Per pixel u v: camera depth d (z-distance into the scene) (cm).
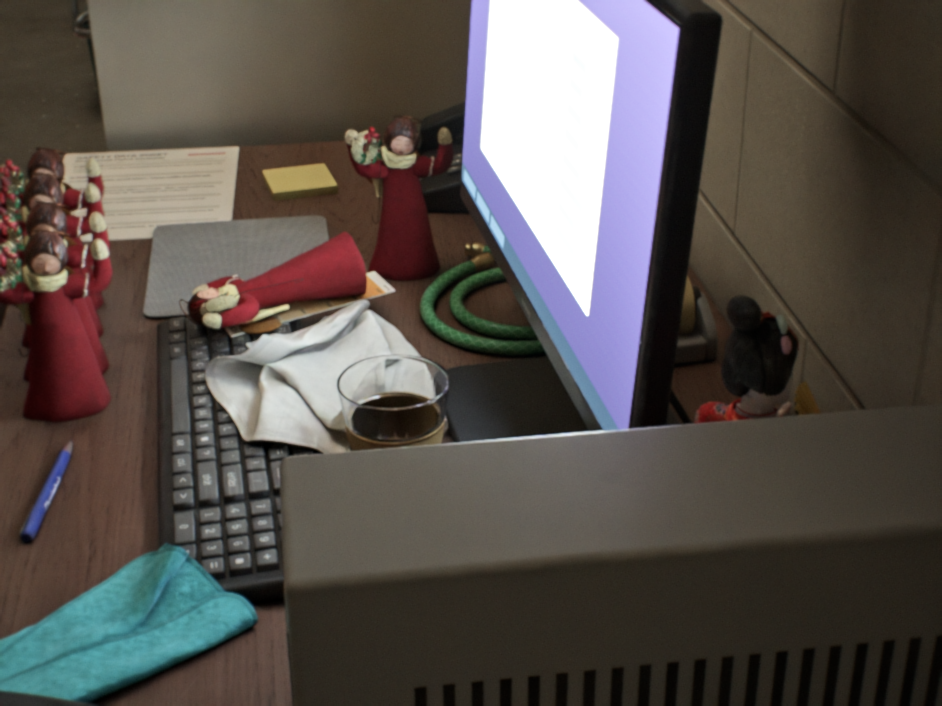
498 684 61.3
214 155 182.9
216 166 179.5
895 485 63.3
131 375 132.8
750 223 133.0
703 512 61.6
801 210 119.6
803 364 121.8
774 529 60.5
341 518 61.5
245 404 123.1
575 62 100.9
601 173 96.3
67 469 118.9
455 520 61.3
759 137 128.7
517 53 116.4
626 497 62.7
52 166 137.4
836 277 113.0
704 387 129.8
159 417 123.6
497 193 125.2
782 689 63.5
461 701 61.4
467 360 134.7
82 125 414.1
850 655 63.2
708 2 140.8
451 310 142.3
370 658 59.7
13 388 130.9
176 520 108.9
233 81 186.0
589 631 60.6
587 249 100.1
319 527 60.9
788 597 61.2
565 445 66.5
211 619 99.9
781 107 122.5
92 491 116.0
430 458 65.6
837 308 113.2
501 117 122.6
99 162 181.1
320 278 135.5
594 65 96.7
